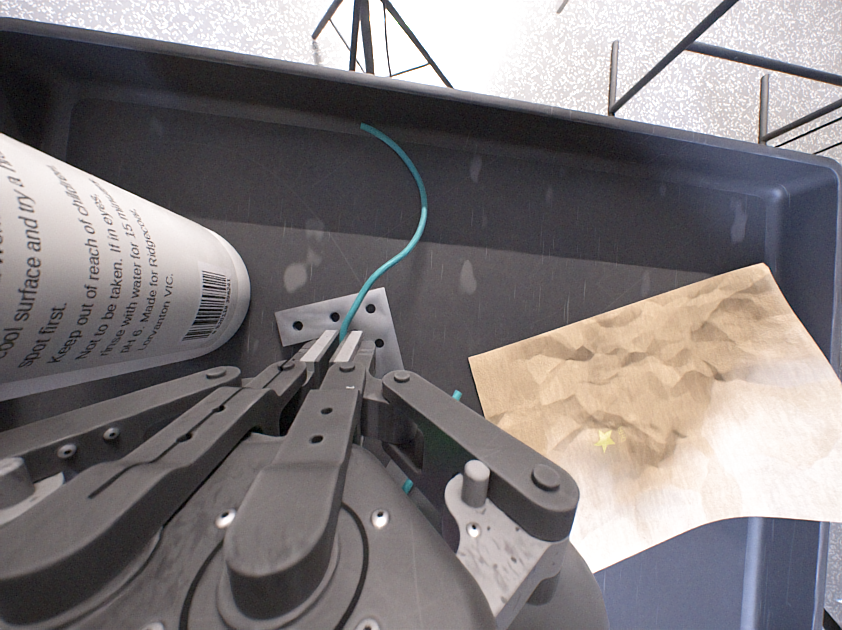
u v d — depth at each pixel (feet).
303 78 0.428
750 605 0.607
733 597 0.609
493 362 0.545
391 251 0.530
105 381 0.473
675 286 0.599
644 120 3.775
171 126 0.488
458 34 3.489
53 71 0.443
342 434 0.182
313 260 0.514
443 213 0.542
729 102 3.934
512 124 0.494
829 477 0.519
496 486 0.180
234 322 0.463
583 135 0.507
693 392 0.597
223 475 0.170
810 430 0.537
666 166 0.578
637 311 0.582
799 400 0.548
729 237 0.616
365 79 0.430
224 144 0.498
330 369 0.300
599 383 0.572
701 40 3.892
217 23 3.167
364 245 0.525
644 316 0.583
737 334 0.599
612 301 0.581
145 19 3.081
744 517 0.614
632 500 0.578
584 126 0.484
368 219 0.526
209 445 0.166
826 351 0.536
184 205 0.490
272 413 0.236
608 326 0.574
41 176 0.211
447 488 0.194
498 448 0.200
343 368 0.295
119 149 0.479
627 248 0.587
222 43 3.171
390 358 0.515
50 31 0.381
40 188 0.205
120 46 0.394
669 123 3.818
